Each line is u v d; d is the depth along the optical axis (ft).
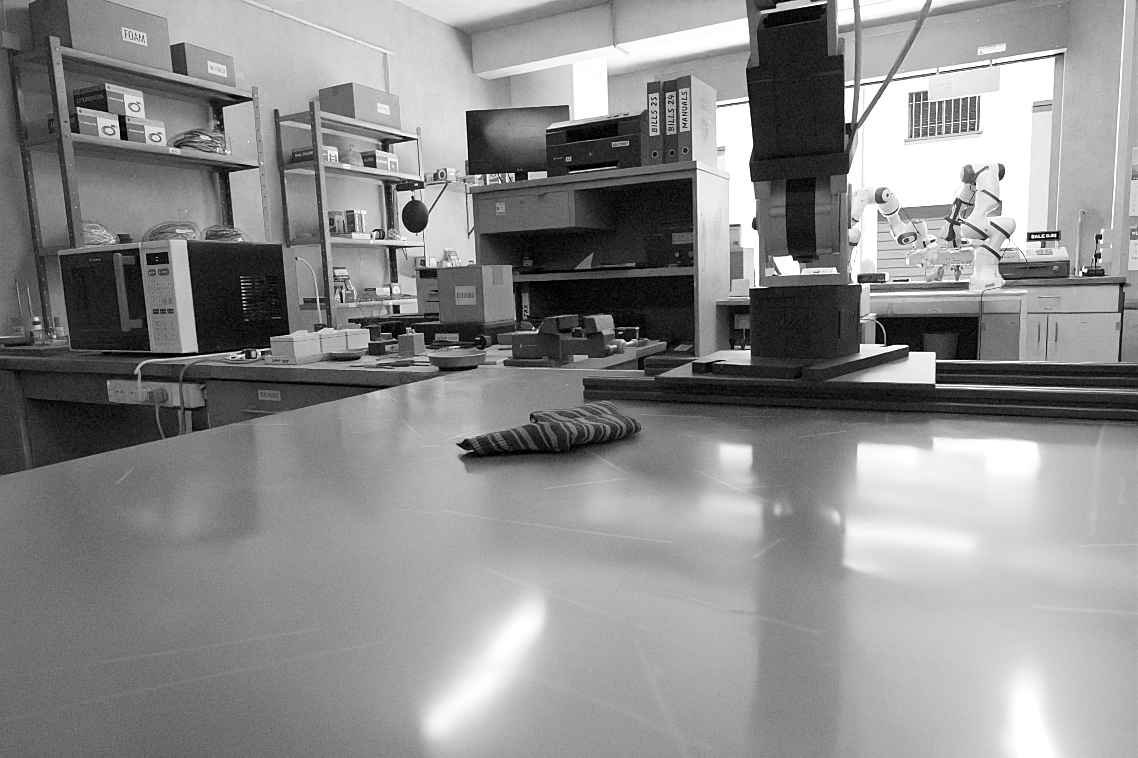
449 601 0.893
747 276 10.643
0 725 0.669
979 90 17.329
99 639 0.830
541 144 10.595
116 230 10.579
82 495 1.438
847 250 2.195
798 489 1.292
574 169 9.948
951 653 0.728
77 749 0.629
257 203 12.661
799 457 1.512
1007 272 13.449
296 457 1.692
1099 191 16.765
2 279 9.346
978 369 2.345
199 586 0.969
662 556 1.009
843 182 2.027
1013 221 12.382
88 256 6.478
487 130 10.616
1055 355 13.236
